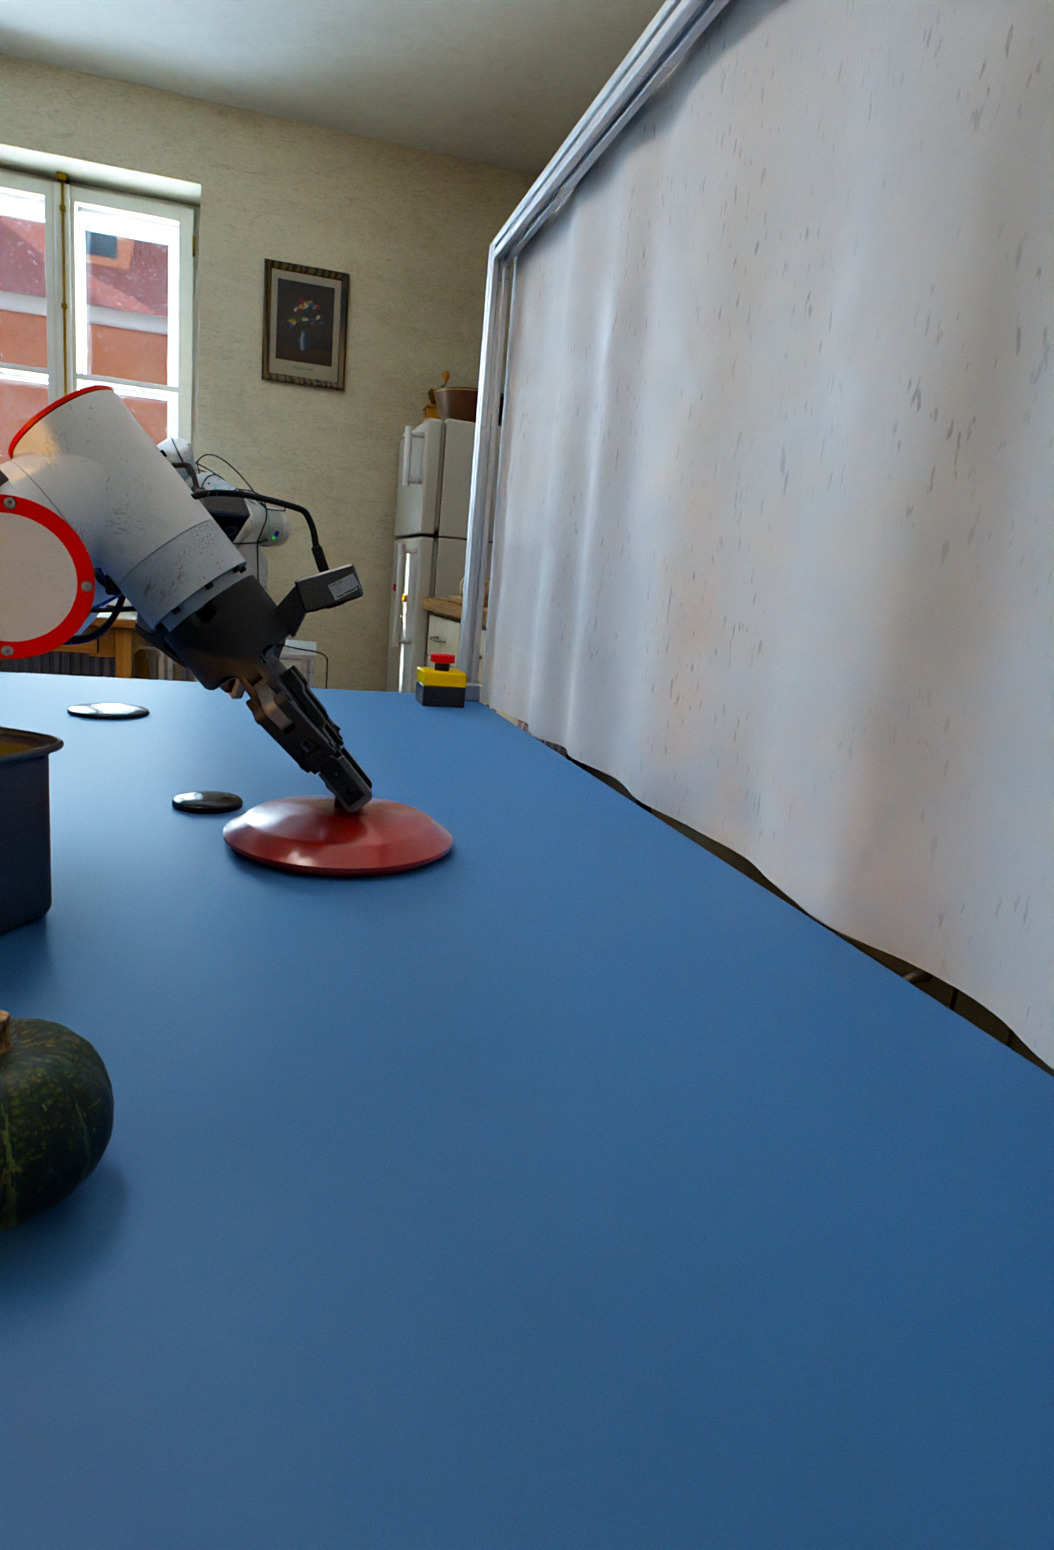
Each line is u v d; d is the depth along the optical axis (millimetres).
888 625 524
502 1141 320
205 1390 214
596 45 2472
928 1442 218
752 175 707
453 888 575
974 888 478
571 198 1135
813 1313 254
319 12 2435
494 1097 347
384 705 1330
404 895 555
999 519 465
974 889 478
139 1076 340
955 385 484
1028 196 448
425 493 2837
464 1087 352
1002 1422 225
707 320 763
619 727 948
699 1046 400
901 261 522
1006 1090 386
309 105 2933
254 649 577
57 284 3085
